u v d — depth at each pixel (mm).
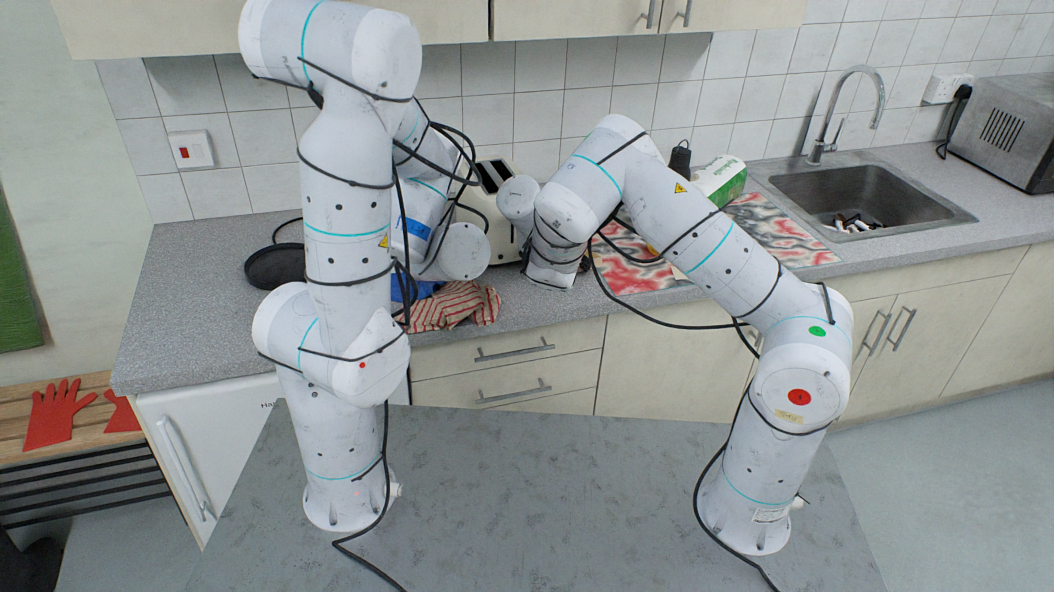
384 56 664
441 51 1699
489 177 1641
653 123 2023
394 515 1113
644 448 1252
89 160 1602
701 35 1894
